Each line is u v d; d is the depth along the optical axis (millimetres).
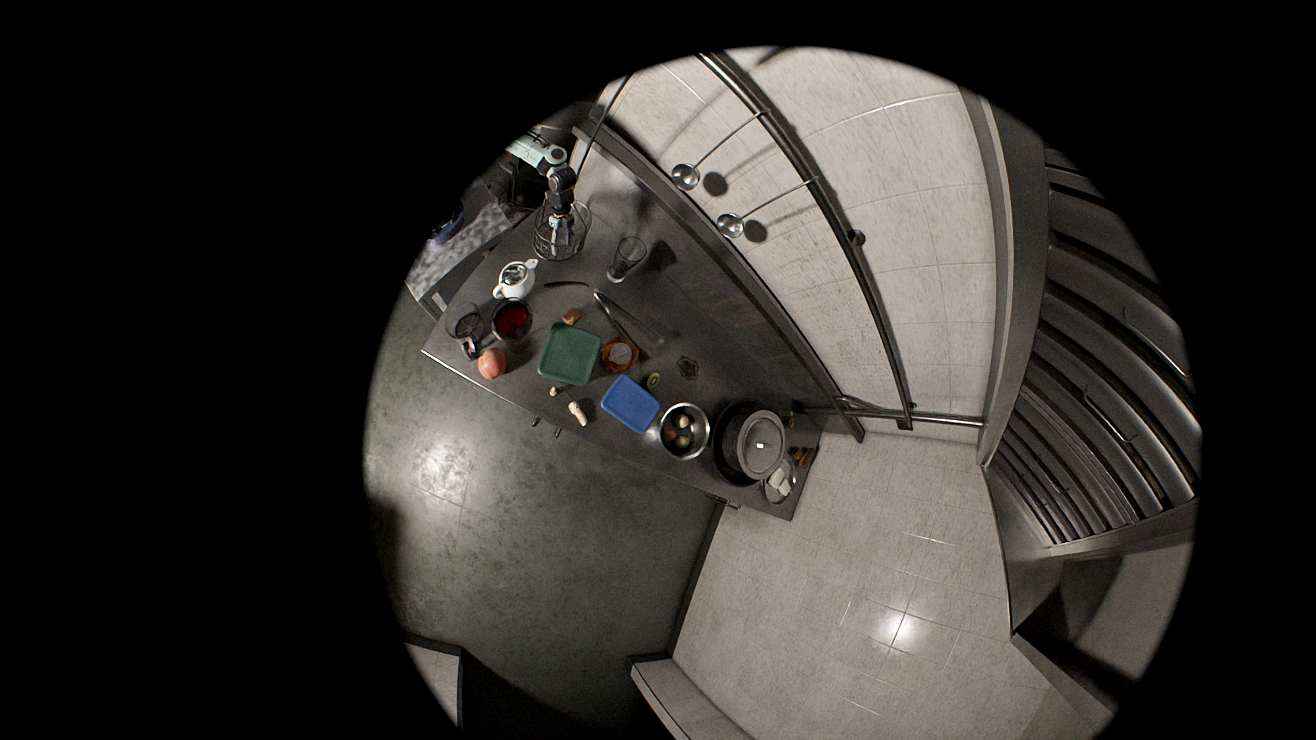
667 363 807
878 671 962
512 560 846
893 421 1292
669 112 166
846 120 178
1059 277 179
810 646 1205
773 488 1397
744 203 431
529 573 924
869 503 1371
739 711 1202
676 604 1813
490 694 486
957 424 916
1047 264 183
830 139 229
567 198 211
